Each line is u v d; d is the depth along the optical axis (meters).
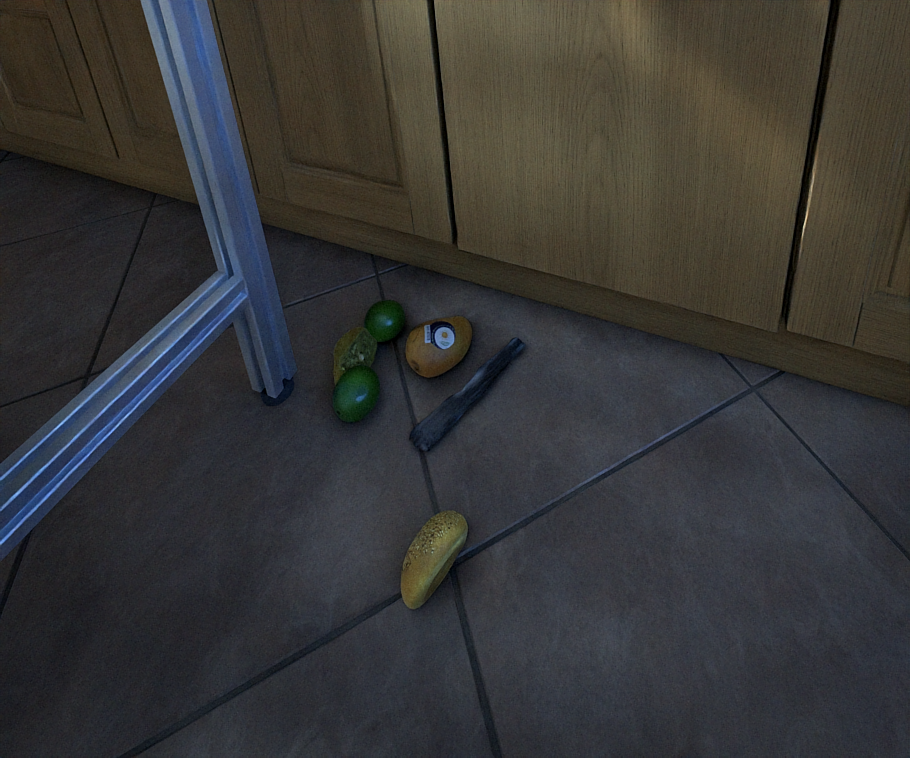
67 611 0.494
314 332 0.776
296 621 0.479
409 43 0.683
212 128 0.544
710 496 0.554
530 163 0.675
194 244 0.977
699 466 0.581
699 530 0.527
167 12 0.494
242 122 0.876
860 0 0.470
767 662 0.440
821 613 0.466
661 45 0.558
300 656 0.459
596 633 0.461
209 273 0.903
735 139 0.560
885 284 0.554
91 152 1.202
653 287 0.664
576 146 0.640
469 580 0.499
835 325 0.581
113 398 0.465
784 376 0.674
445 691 0.434
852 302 0.565
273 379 0.654
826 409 0.632
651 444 0.606
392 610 0.482
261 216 1.024
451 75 0.678
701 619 0.466
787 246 0.577
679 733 0.407
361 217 0.833
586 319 0.773
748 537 0.519
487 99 0.668
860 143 0.510
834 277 0.564
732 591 0.483
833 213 0.542
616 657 0.447
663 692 0.427
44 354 0.765
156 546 0.538
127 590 0.506
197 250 0.961
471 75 0.666
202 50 0.533
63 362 0.751
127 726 0.425
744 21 0.518
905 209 0.522
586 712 0.419
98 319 0.821
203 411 0.671
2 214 1.101
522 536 0.530
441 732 0.414
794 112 0.528
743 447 0.597
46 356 0.762
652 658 0.445
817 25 0.494
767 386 0.663
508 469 0.588
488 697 0.430
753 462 0.582
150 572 0.518
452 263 0.858
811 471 0.571
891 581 0.484
